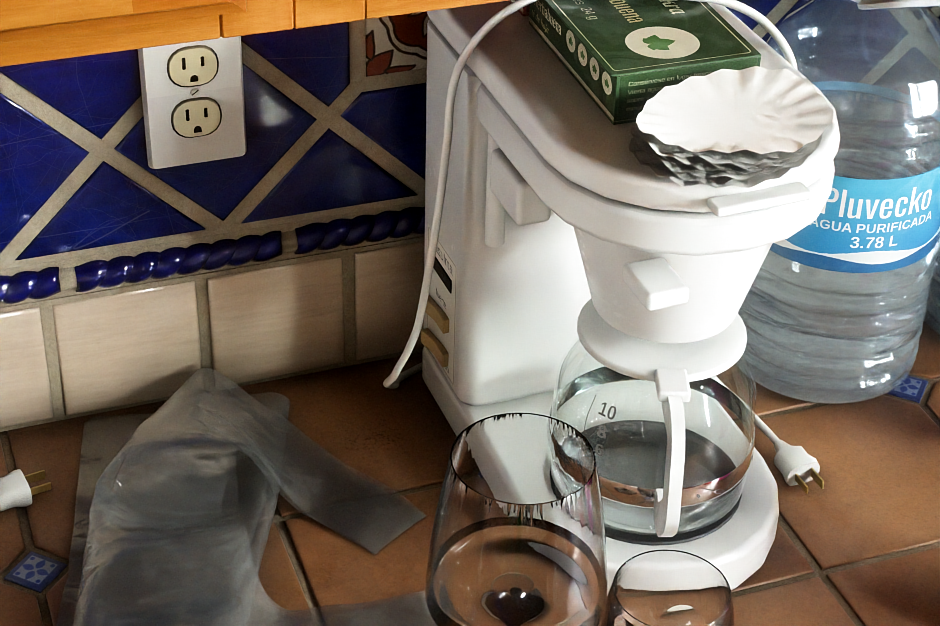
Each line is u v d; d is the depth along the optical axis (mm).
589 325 1157
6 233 1233
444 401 1329
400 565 1214
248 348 1355
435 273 1290
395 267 1360
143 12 826
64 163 1219
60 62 1176
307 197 1300
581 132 1038
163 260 1283
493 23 1113
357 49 1249
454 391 1300
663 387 1097
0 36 816
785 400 1378
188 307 1317
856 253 1287
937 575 1219
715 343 1143
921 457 1324
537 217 1124
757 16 1121
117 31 850
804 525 1258
